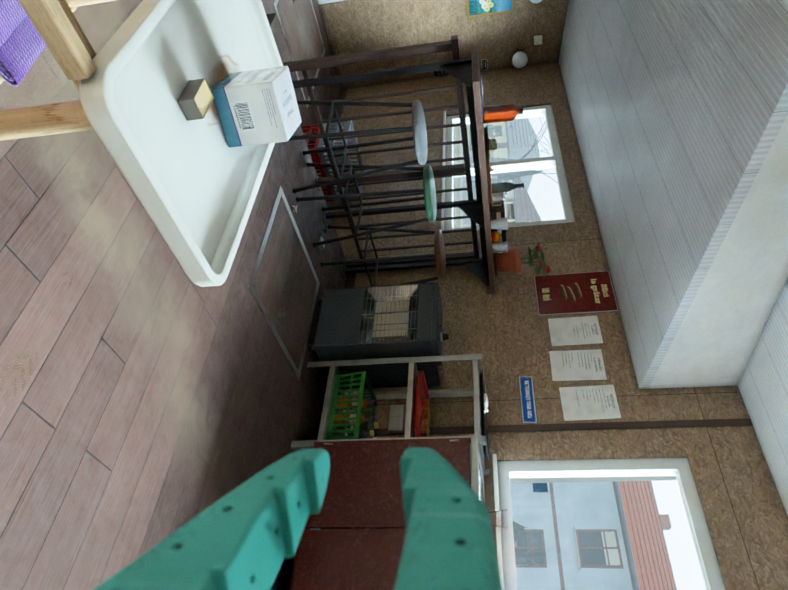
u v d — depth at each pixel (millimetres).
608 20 3983
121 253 1698
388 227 3404
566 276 3858
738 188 2200
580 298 3717
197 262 592
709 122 2434
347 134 2934
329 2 5420
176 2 608
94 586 1503
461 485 96
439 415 3324
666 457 2963
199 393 2076
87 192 1574
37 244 1391
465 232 4307
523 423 3207
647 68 3194
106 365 1602
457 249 4201
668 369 3082
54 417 1407
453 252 4187
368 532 2470
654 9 3105
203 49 659
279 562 100
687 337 2875
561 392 3294
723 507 2756
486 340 3621
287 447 2864
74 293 1500
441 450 2665
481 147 3015
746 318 2746
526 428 3178
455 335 3686
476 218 3525
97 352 1570
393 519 2489
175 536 87
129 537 1650
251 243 2605
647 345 3112
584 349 3462
